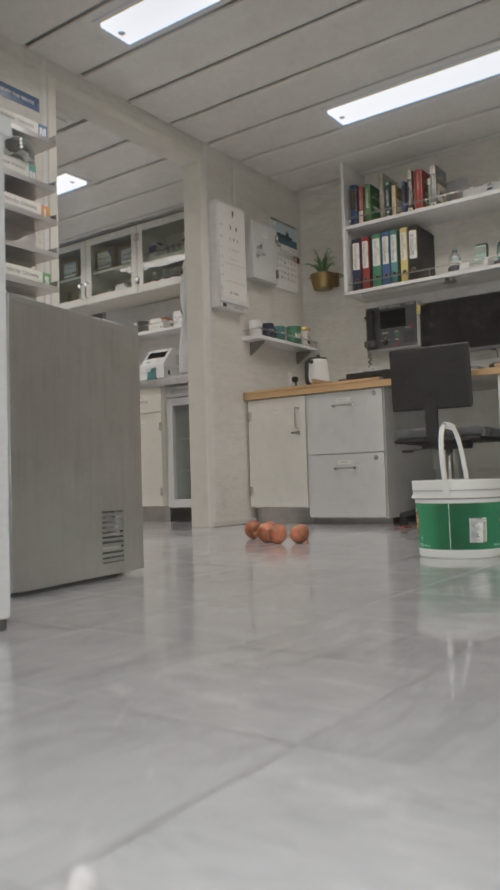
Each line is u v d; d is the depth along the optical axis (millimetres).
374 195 4590
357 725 752
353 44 3359
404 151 4477
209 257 4281
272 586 1763
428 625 1247
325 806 568
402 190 4417
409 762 651
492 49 3427
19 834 537
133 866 487
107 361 2028
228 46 3346
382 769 637
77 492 1893
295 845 509
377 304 4733
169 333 5607
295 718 780
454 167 4481
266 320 4707
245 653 1083
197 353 4214
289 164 4613
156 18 3093
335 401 4139
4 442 1331
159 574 2063
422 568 2024
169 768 653
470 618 1297
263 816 554
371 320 4613
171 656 1077
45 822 555
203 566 2229
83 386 1934
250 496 4474
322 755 673
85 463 1926
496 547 2253
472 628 1212
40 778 639
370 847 503
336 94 3791
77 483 1894
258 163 4586
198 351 4210
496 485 2247
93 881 470
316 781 616
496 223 4330
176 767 655
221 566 2215
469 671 947
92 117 3707
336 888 454
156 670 999
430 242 4484
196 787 611
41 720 799
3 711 835
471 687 875
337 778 621
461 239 4446
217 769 648
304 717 783
